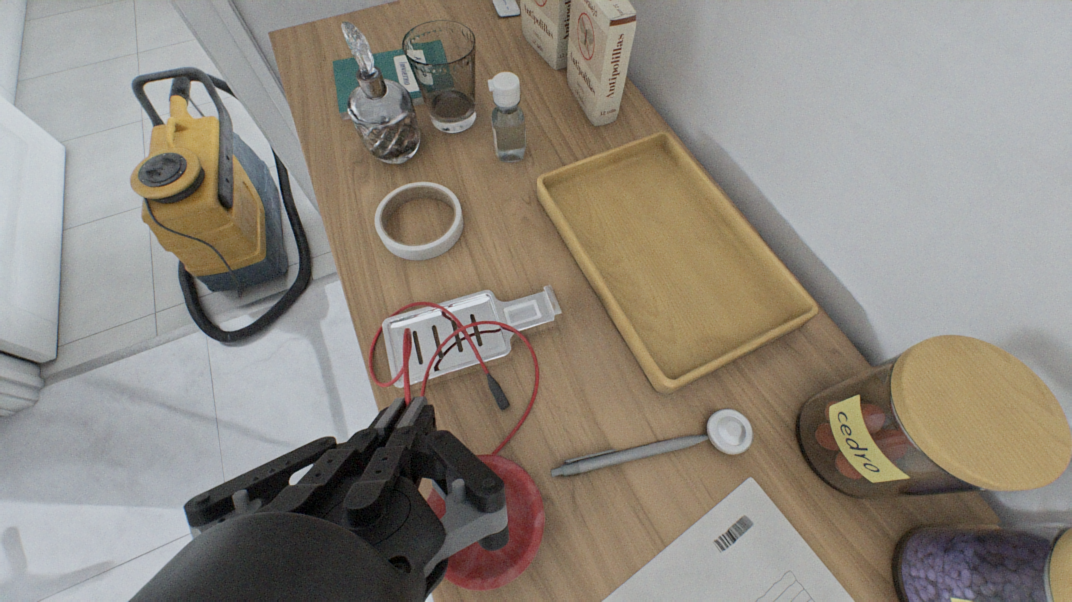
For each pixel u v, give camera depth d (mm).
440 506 248
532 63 603
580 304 433
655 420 382
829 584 327
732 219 454
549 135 540
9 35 1839
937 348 275
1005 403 260
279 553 110
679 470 363
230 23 676
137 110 1706
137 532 1044
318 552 114
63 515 1060
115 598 984
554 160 521
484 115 555
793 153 413
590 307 432
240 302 1326
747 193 487
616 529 343
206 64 1835
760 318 421
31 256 1285
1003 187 279
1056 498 318
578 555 335
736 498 353
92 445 1134
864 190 363
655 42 534
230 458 1121
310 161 518
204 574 103
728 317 421
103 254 1402
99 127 1662
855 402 306
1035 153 259
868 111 337
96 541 1035
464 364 390
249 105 789
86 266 1381
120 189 1524
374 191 498
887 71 314
